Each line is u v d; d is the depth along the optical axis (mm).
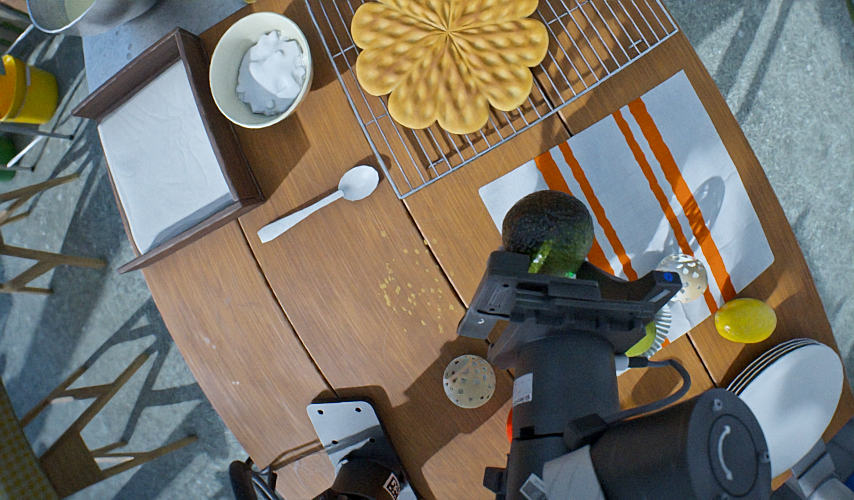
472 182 333
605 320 165
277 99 325
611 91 356
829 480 178
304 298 298
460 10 344
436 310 299
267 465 232
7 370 720
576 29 374
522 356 170
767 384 237
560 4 381
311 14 355
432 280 307
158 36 369
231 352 275
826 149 1157
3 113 966
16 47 1263
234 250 309
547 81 359
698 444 72
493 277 176
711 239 312
